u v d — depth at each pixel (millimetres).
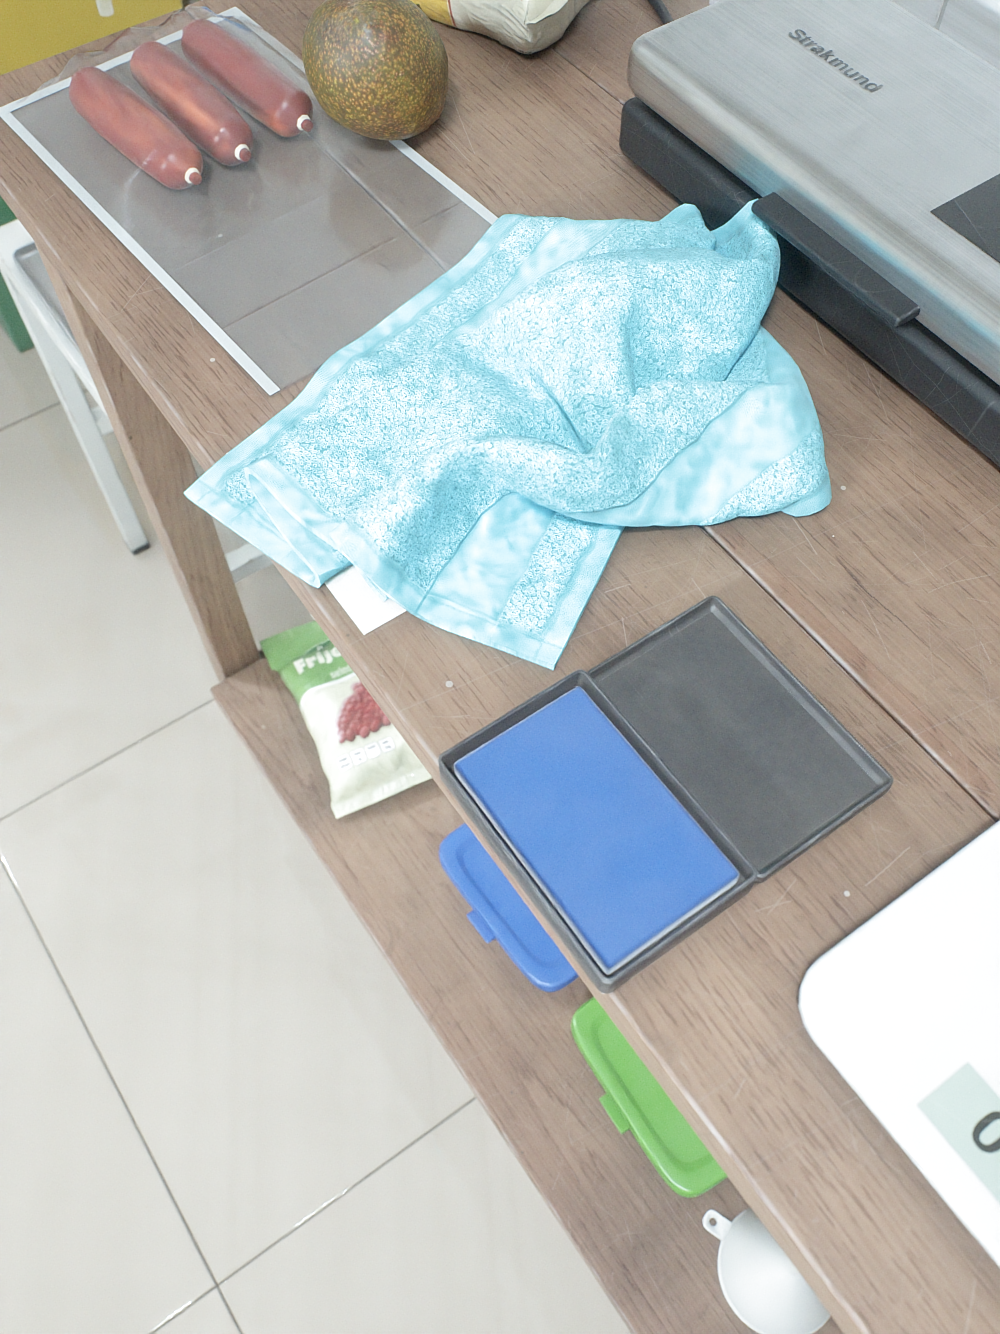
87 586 1625
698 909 435
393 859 1145
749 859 449
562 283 544
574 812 448
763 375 548
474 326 599
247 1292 1174
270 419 567
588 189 660
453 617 507
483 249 621
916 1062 395
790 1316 915
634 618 510
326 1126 1255
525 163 673
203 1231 1204
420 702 490
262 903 1384
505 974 1085
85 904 1386
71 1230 1205
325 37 612
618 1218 978
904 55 595
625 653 492
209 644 1206
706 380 551
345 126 654
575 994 1075
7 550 1659
